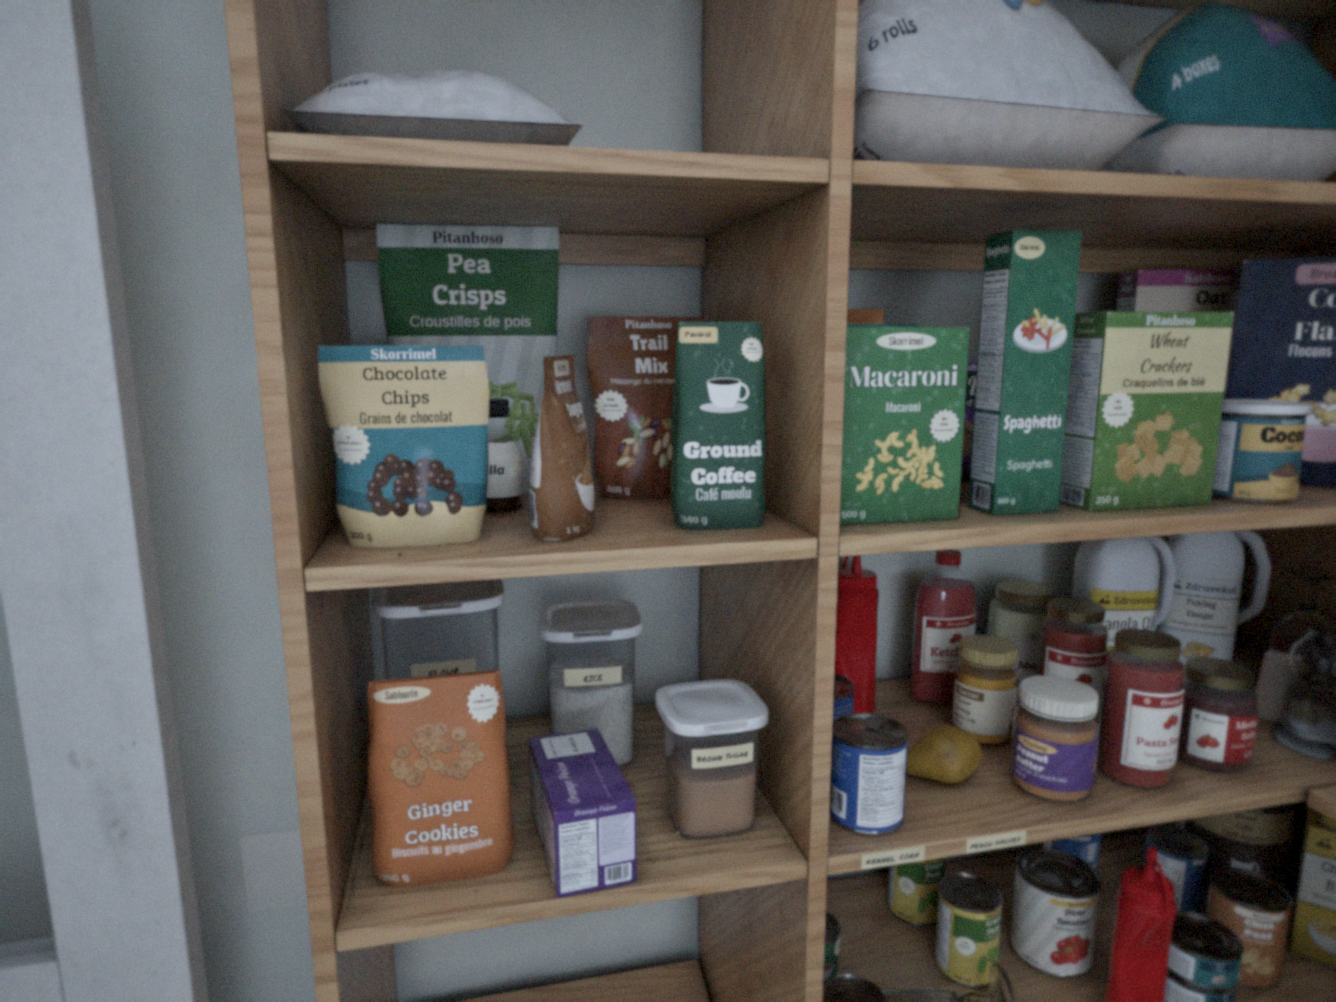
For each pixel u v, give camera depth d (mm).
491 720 777
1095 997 1055
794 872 807
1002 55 774
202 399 977
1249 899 1068
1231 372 1017
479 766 770
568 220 903
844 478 789
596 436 927
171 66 911
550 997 1174
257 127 591
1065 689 923
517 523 813
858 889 1264
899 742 839
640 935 1239
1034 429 832
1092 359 844
